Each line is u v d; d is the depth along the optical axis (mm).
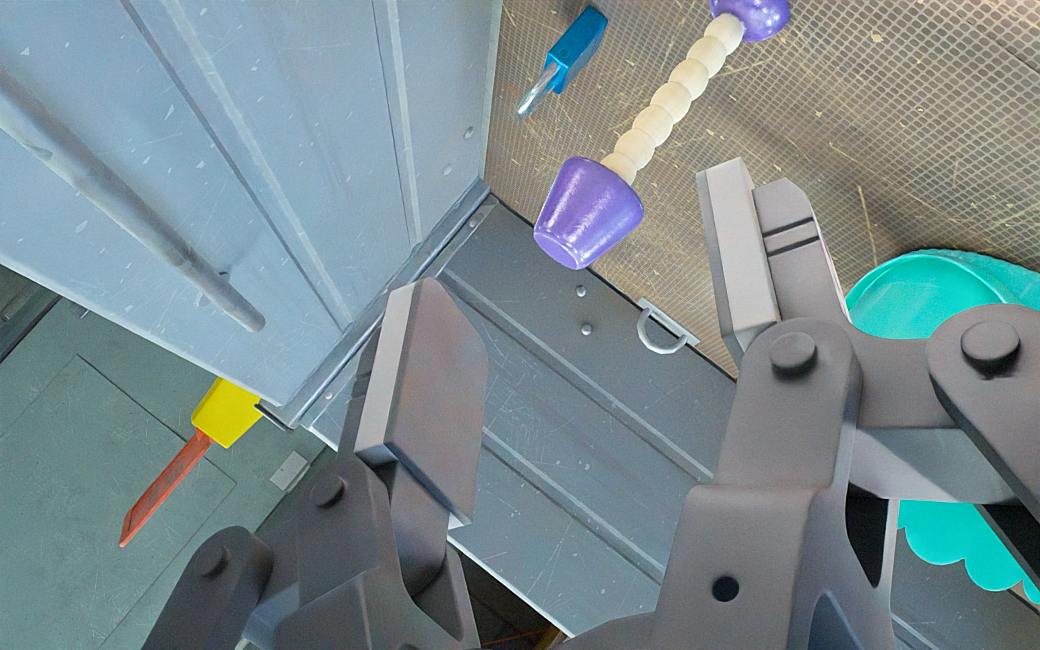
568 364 964
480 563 921
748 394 98
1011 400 82
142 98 345
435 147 744
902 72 425
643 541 934
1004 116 406
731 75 516
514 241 983
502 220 986
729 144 580
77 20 286
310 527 119
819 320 100
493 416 947
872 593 94
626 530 935
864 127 477
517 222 987
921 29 395
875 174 504
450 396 144
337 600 100
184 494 2414
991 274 490
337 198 619
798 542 78
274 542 128
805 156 535
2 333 2444
